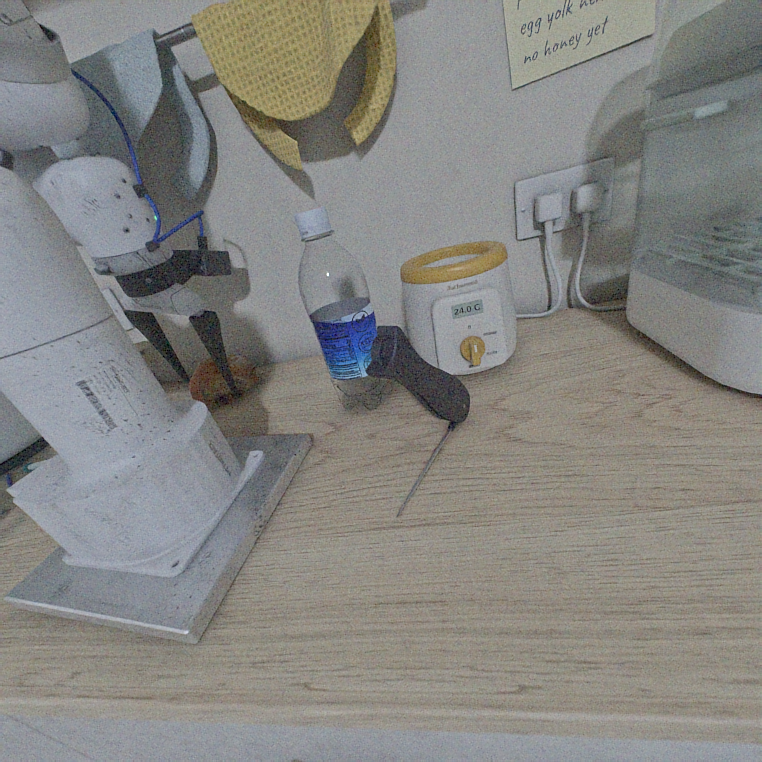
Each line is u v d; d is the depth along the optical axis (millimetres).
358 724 180
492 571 216
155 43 373
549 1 370
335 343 363
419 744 199
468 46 395
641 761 181
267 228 514
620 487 244
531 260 503
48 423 228
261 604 234
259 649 209
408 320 426
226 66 372
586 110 413
